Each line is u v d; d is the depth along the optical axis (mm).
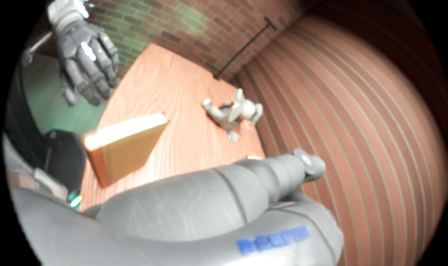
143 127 182
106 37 101
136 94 436
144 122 187
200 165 490
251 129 919
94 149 112
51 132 344
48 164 280
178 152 454
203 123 621
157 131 220
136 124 175
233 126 698
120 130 152
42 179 62
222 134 675
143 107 436
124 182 281
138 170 326
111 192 242
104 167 163
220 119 639
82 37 68
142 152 249
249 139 830
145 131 186
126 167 245
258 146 863
